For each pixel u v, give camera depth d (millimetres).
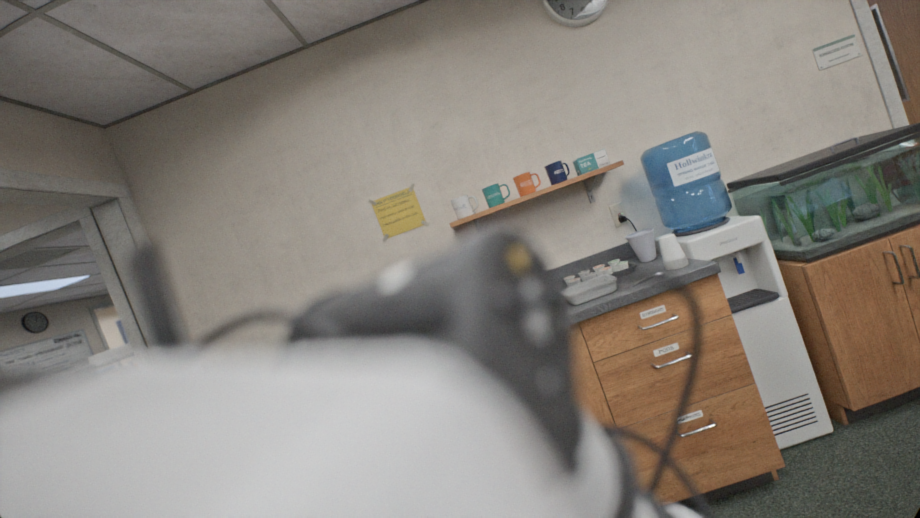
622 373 1392
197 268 1957
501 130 1879
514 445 81
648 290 1352
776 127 1842
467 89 1874
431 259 196
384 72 1881
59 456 73
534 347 174
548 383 172
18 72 1395
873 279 1495
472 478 63
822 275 1499
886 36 2533
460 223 1708
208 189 1935
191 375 107
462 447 67
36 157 1552
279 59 1892
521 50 1857
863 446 1470
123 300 1962
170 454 65
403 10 1863
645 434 1401
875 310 1500
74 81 1552
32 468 70
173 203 1943
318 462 55
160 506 52
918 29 2319
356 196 1915
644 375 1390
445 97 1879
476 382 132
